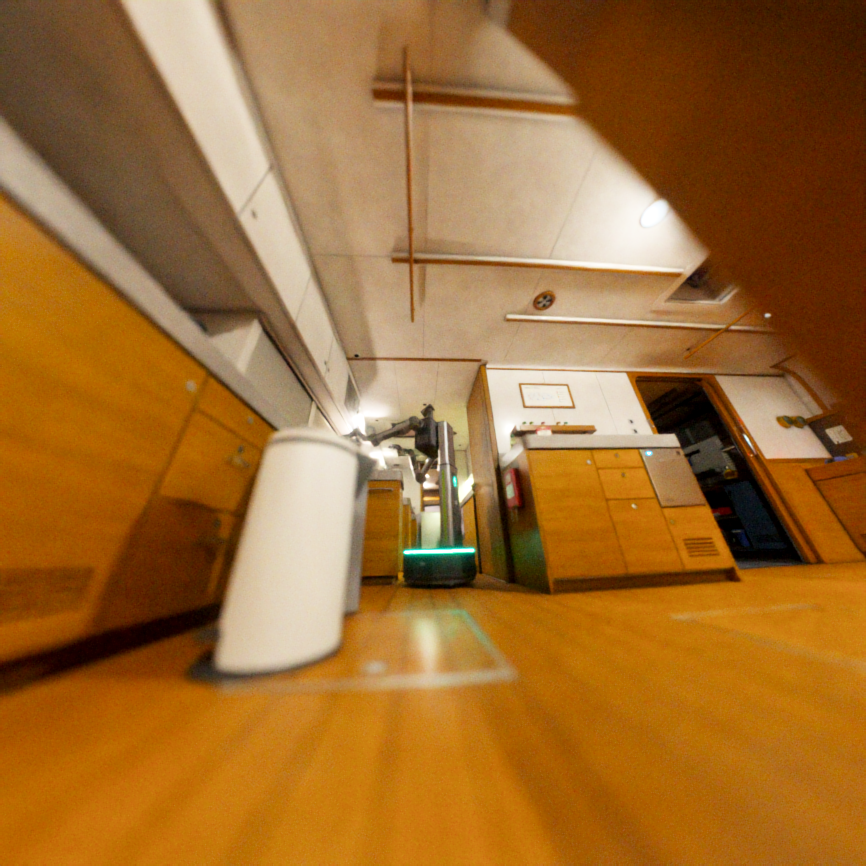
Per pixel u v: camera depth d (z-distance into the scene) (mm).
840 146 141
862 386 135
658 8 249
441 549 1811
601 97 333
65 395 520
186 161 867
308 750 327
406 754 318
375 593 1605
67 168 863
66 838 221
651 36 257
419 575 1768
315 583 640
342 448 830
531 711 396
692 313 2187
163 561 731
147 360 688
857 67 134
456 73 1029
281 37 935
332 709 415
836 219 143
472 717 387
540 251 1703
